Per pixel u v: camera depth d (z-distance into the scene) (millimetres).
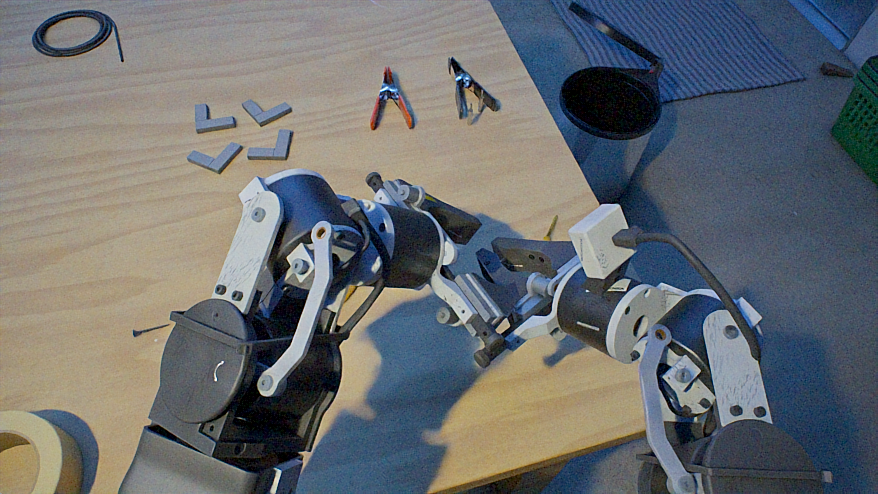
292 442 321
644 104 1623
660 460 294
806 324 1556
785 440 293
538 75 2099
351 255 329
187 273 580
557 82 2082
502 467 486
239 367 274
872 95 1769
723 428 291
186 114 708
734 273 1641
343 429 499
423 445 494
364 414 507
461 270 597
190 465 285
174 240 602
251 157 666
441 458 488
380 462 484
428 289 582
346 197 378
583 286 389
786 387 1450
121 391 509
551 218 641
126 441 485
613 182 1647
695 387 328
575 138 1549
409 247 363
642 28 2283
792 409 1417
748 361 315
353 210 326
